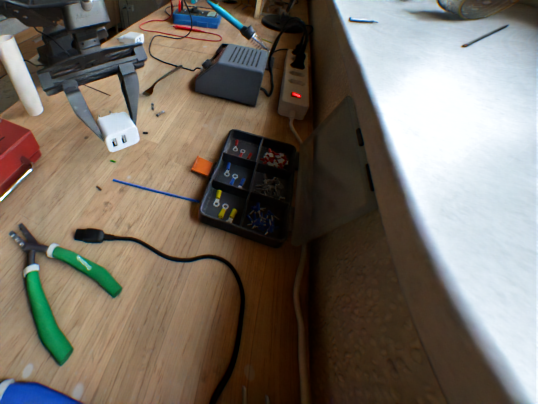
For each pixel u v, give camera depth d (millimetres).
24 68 425
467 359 94
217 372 209
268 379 207
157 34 803
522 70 250
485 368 90
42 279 265
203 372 209
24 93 444
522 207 133
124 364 213
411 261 121
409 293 118
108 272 265
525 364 89
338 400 194
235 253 290
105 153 413
